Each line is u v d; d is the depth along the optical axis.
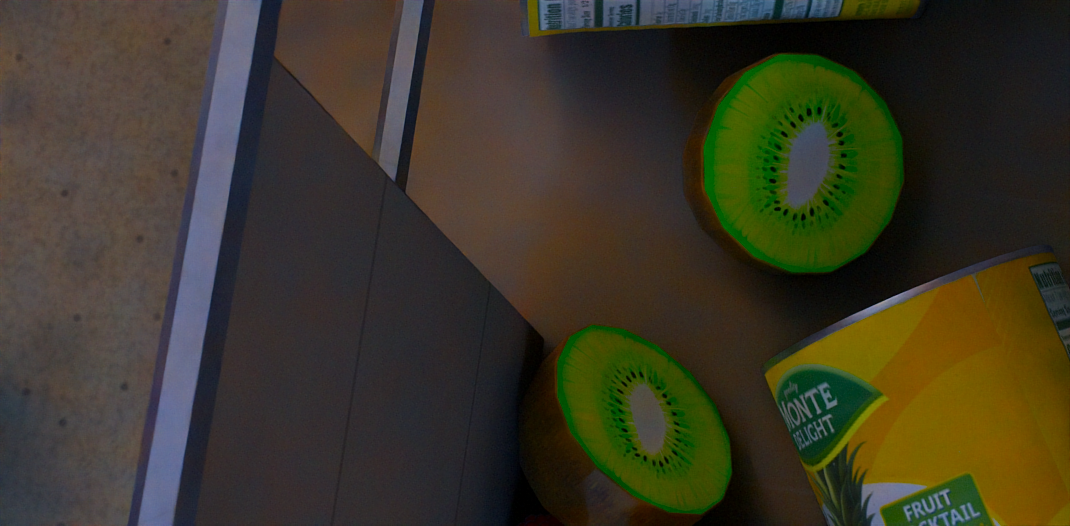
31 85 0.726
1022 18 0.577
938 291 0.488
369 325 0.394
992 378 0.484
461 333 0.468
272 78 0.326
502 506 0.532
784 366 0.509
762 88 0.533
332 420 0.377
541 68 0.578
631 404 0.529
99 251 0.715
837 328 0.494
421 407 0.439
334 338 0.373
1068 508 0.479
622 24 0.542
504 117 0.576
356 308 0.384
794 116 0.535
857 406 0.493
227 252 0.262
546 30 0.545
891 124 0.543
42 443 0.704
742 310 0.565
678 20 0.540
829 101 0.538
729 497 0.556
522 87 0.577
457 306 0.461
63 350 0.710
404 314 0.418
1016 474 0.480
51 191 0.719
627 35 0.579
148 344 0.709
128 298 0.712
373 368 0.400
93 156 0.721
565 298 0.567
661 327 0.565
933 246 0.567
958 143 0.572
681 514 0.515
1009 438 0.482
